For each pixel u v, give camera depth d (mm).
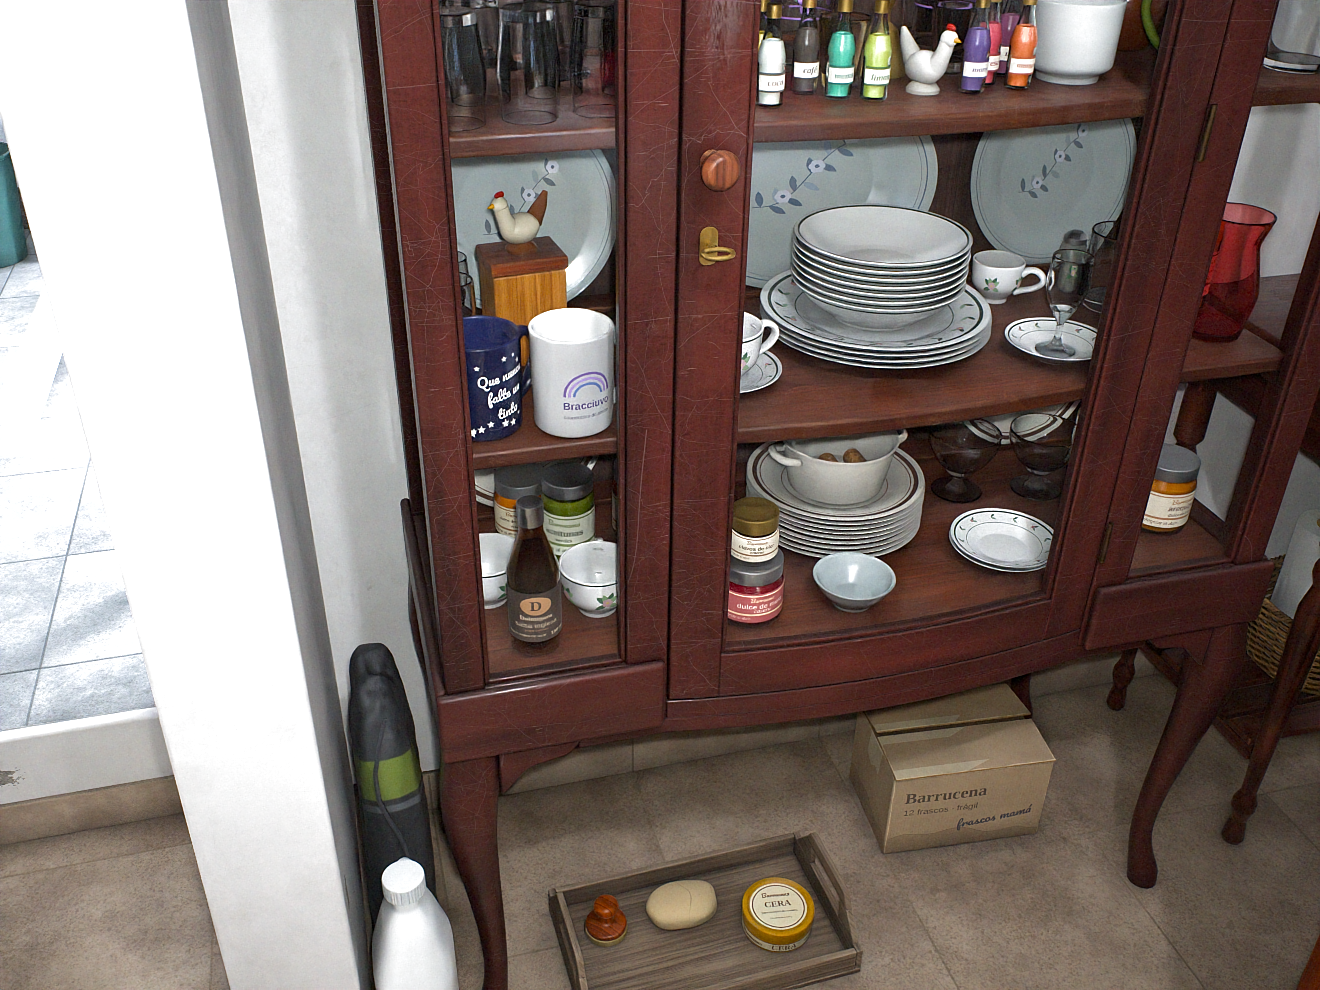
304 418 1441
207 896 1119
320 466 1478
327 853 1129
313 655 1185
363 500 1518
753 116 973
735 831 1769
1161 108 1066
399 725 1354
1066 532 1296
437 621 1182
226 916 1136
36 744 1671
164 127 777
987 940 1612
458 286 990
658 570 1187
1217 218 1149
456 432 1053
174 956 1577
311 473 1480
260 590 968
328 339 1399
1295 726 1715
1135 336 1190
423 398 1028
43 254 797
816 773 1870
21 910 1636
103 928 1613
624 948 1584
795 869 1699
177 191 799
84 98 757
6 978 1546
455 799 1252
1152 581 1371
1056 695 2030
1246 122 1108
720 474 1140
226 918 1137
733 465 1141
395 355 1362
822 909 1641
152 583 940
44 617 1884
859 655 1289
